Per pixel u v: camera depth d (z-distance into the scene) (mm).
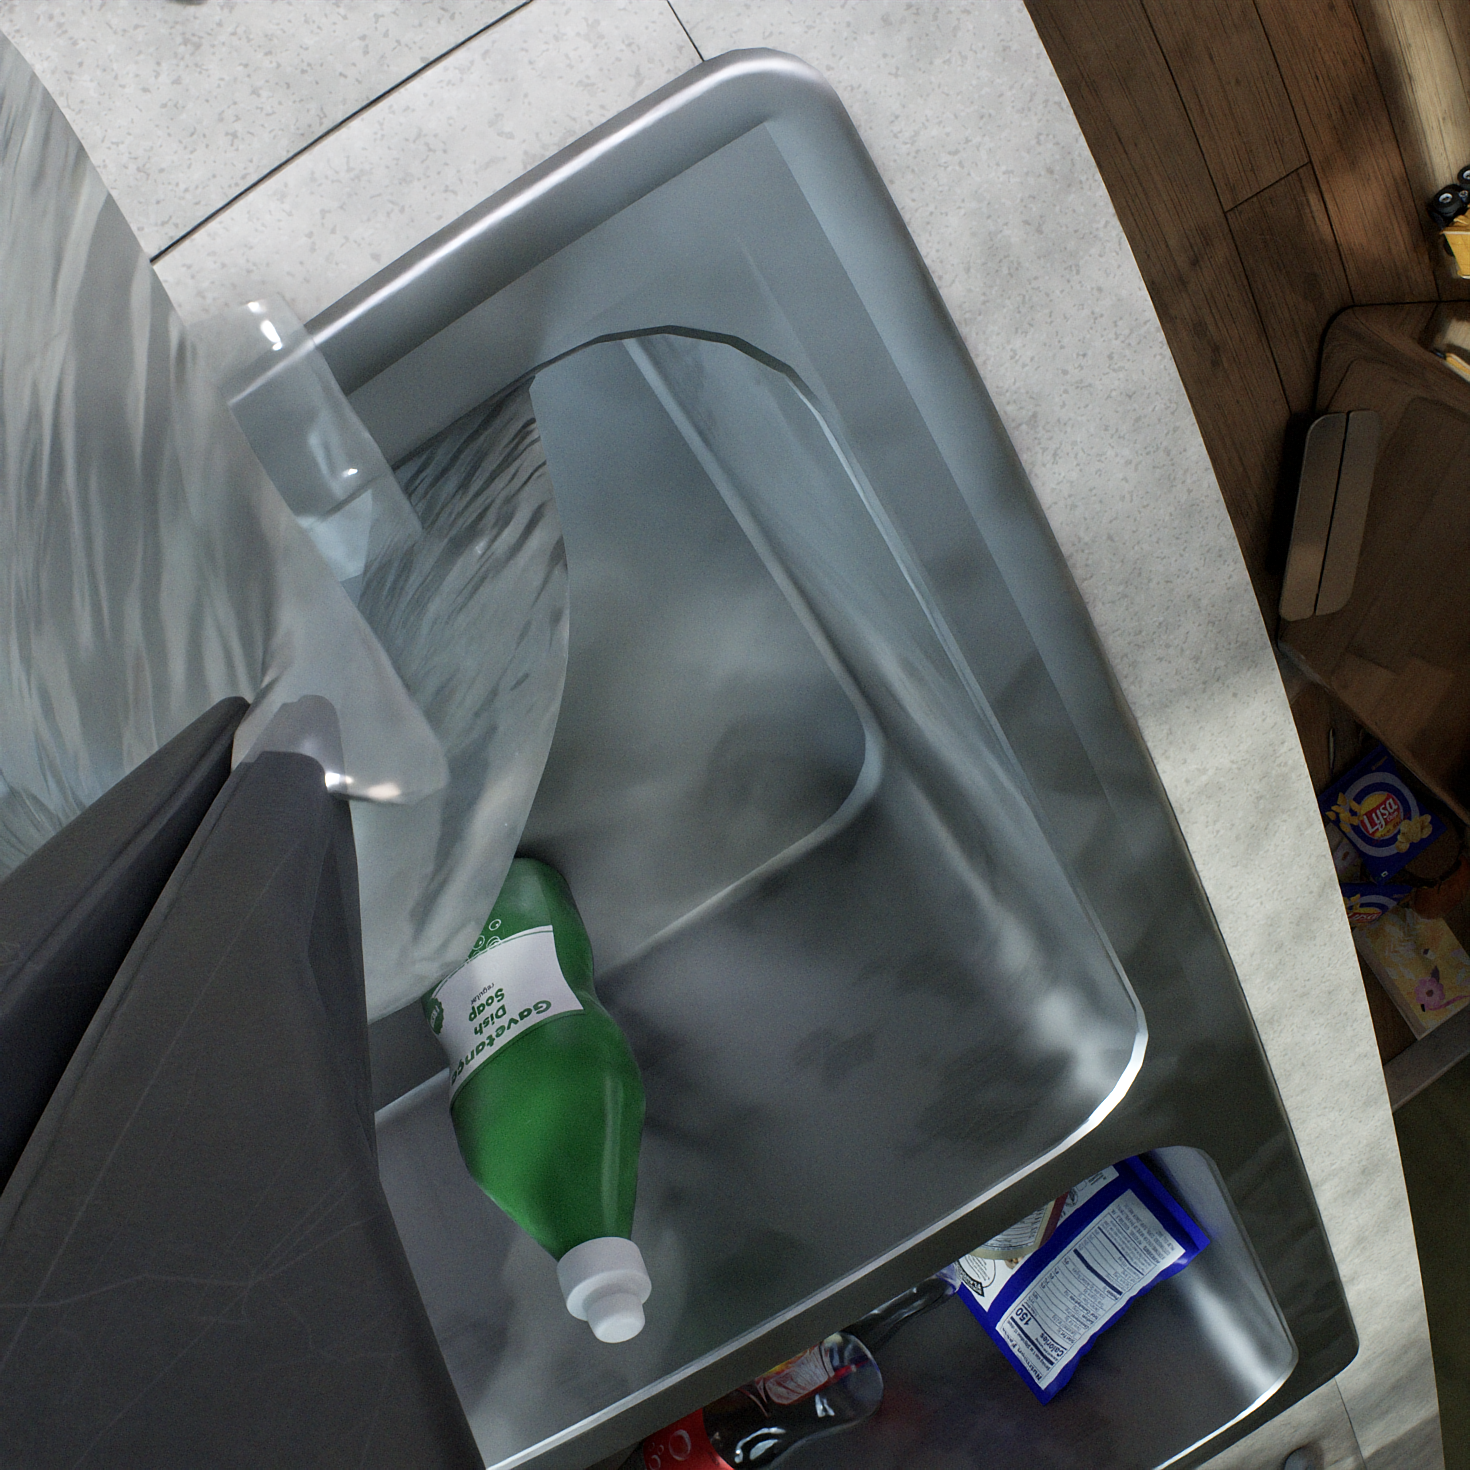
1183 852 464
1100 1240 828
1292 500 1599
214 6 251
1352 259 1448
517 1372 586
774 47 289
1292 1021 549
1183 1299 850
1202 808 460
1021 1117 556
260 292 288
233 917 64
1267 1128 582
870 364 336
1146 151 1313
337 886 82
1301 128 1341
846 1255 554
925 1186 557
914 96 304
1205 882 481
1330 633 1604
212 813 75
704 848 674
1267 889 495
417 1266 644
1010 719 410
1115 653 412
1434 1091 2320
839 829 687
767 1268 566
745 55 287
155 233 274
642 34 280
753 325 323
